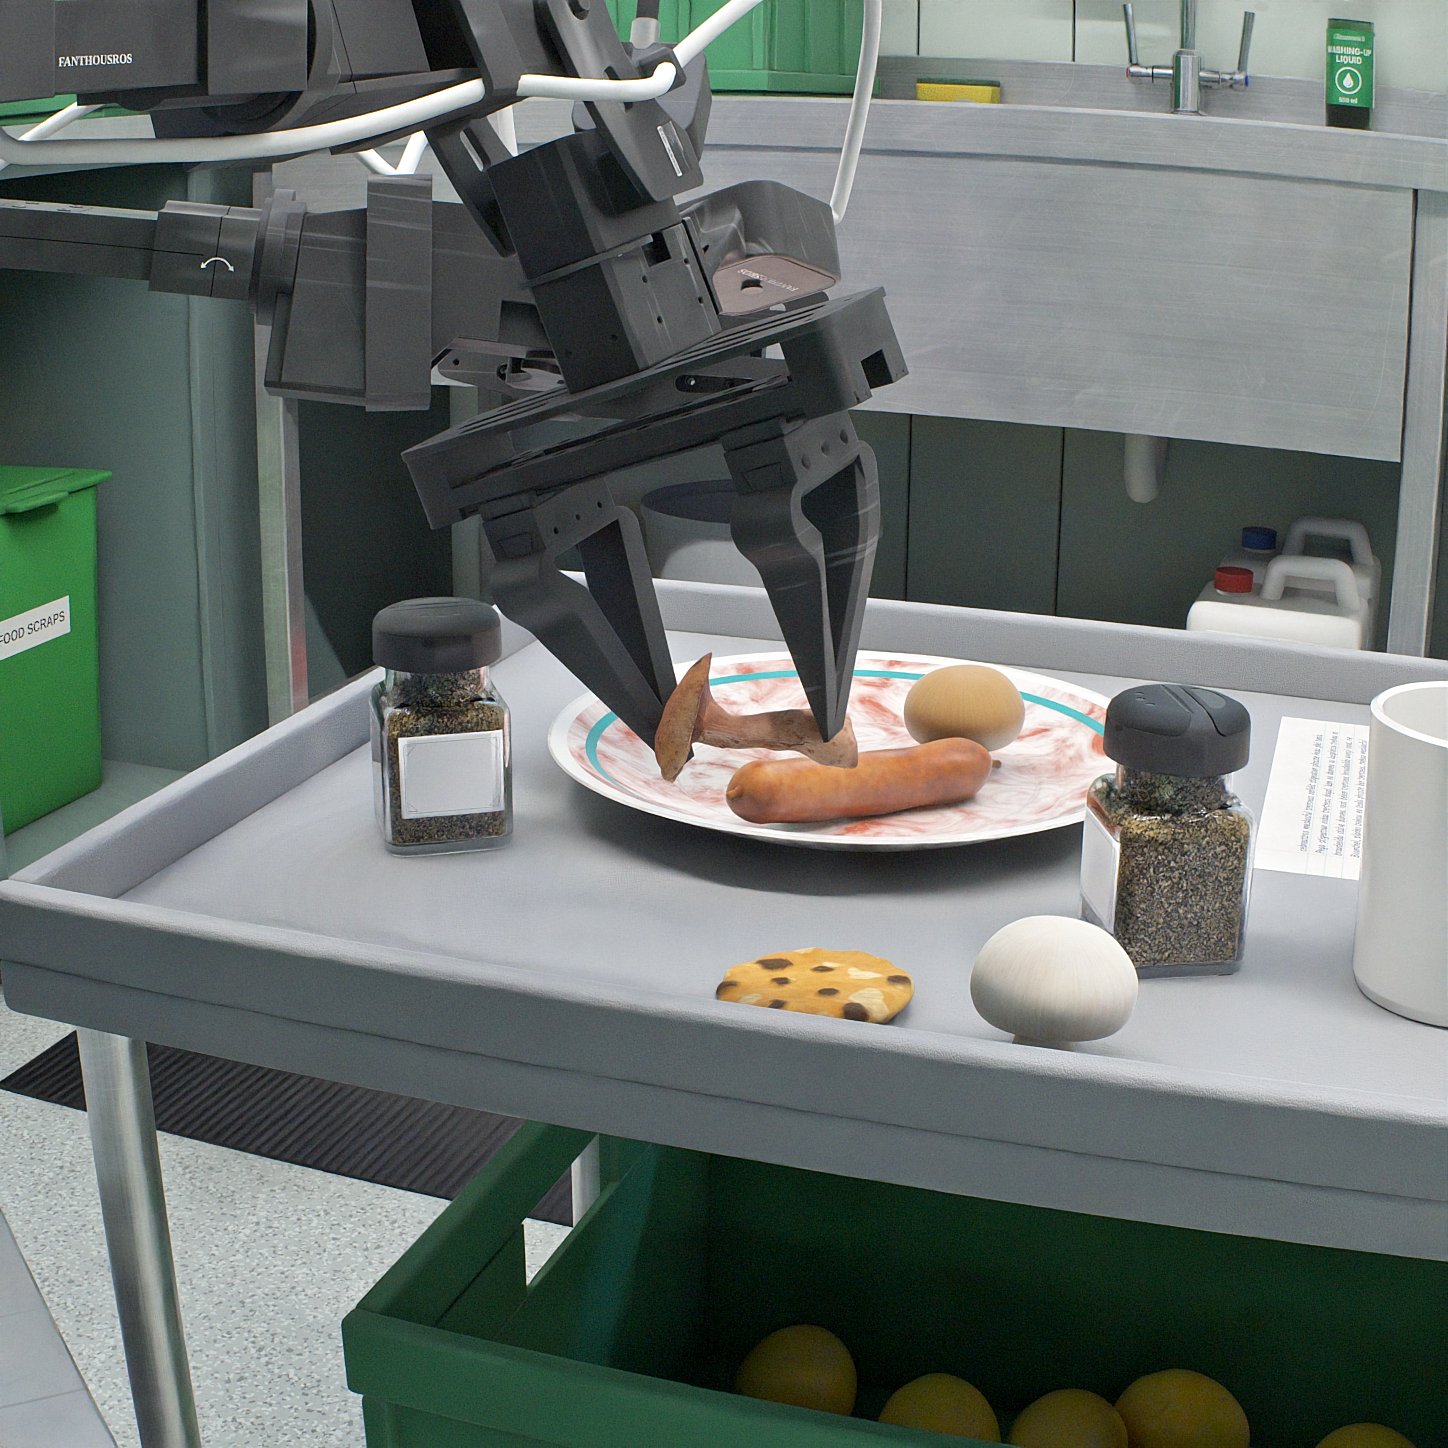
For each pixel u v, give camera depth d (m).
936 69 2.453
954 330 1.943
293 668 2.353
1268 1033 0.641
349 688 0.904
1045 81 2.410
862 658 0.971
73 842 0.719
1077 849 0.797
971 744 0.823
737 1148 0.607
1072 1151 0.573
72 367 2.341
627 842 0.799
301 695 2.377
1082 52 2.397
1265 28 2.306
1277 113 2.319
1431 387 1.808
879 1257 1.116
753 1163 1.124
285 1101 1.902
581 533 0.605
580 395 0.560
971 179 1.892
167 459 2.328
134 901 0.734
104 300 2.297
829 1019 0.593
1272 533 2.286
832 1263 1.127
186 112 0.488
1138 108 2.379
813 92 2.170
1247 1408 1.071
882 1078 0.584
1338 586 2.053
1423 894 0.632
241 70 0.435
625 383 0.543
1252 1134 0.552
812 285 0.645
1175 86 2.305
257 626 2.463
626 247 0.552
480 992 0.619
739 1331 1.162
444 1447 0.759
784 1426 0.695
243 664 2.445
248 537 2.417
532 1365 0.724
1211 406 1.876
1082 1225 1.070
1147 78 2.321
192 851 0.783
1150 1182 0.566
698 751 0.891
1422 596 1.870
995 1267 1.095
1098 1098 0.564
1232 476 2.493
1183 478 2.516
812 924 0.725
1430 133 2.258
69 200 2.276
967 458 2.610
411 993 0.628
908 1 2.453
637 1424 0.715
